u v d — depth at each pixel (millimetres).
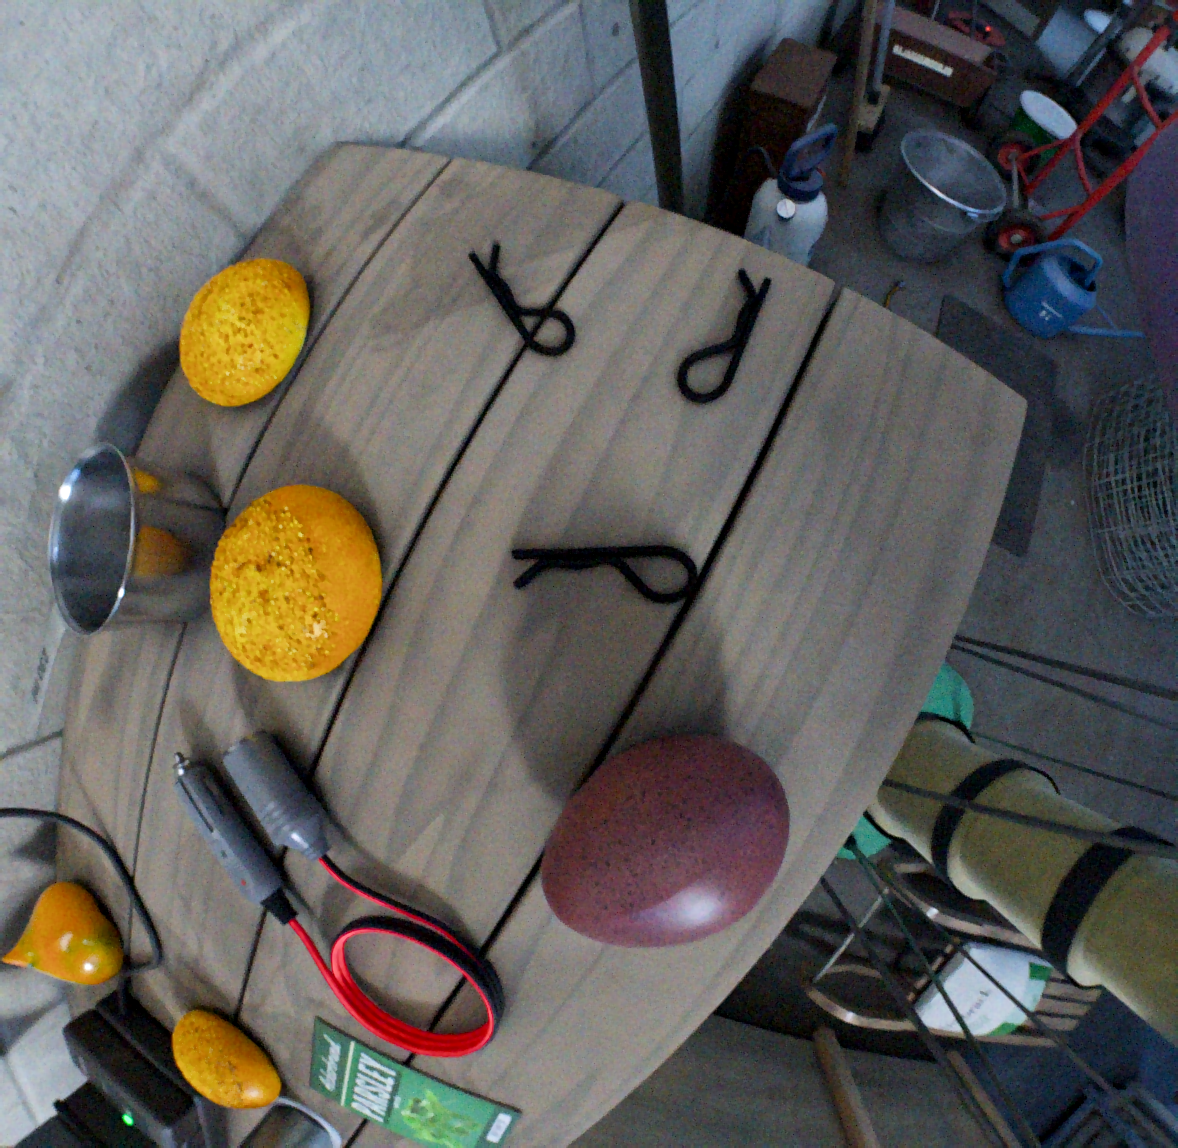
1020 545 879
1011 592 878
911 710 144
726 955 141
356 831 157
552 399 163
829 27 939
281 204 193
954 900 823
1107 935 151
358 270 179
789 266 161
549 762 153
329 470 169
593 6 270
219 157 144
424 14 174
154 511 132
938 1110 564
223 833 144
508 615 158
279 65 134
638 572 156
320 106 171
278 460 172
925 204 755
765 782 107
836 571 151
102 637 177
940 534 148
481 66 239
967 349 924
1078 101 845
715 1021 808
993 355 917
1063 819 241
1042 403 897
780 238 767
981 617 882
